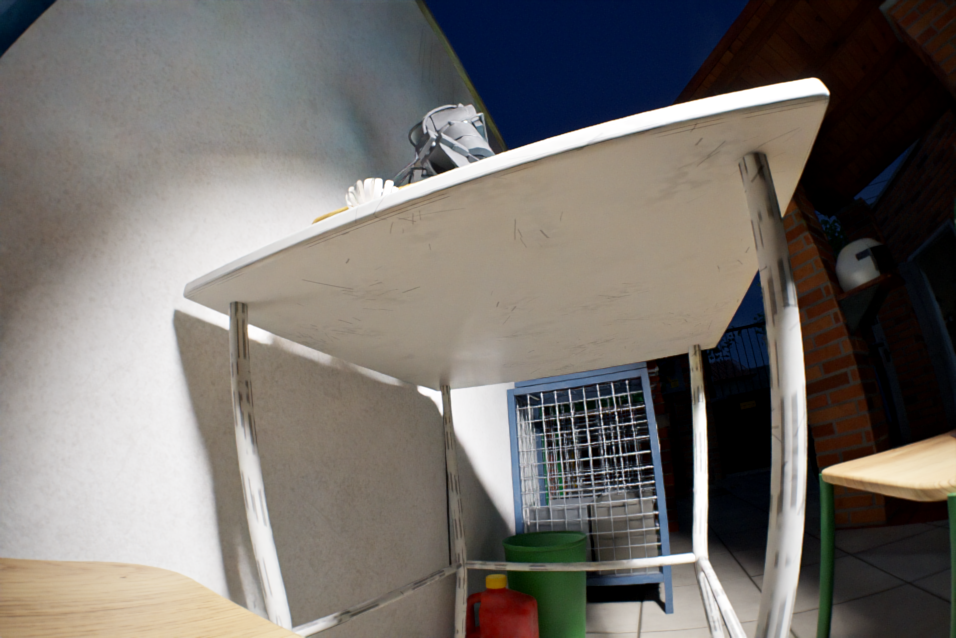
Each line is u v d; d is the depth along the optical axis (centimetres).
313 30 71.4
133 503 28.8
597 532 111.7
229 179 49.0
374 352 57.6
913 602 48.2
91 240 30.0
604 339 57.1
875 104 219.5
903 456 31.6
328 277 35.2
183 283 40.4
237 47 51.4
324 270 33.9
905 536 84.1
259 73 56.0
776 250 19.9
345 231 28.7
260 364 49.5
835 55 179.9
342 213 29.0
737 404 454.8
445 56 155.5
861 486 29.3
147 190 36.8
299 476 50.9
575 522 117.9
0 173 20.7
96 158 30.7
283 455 49.3
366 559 58.1
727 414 456.2
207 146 45.7
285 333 48.6
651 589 116.3
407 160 103.8
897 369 236.3
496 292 40.1
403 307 42.5
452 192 25.5
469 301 41.9
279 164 59.0
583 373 131.5
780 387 18.6
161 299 37.3
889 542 85.9
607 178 24.5
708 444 447.9
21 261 22.8
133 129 35.0
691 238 31.6
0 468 17.9
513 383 150.8
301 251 30.7
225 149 48.7
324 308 41.7
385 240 30.2
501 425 129.9
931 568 57.0
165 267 38.4
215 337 43.6
